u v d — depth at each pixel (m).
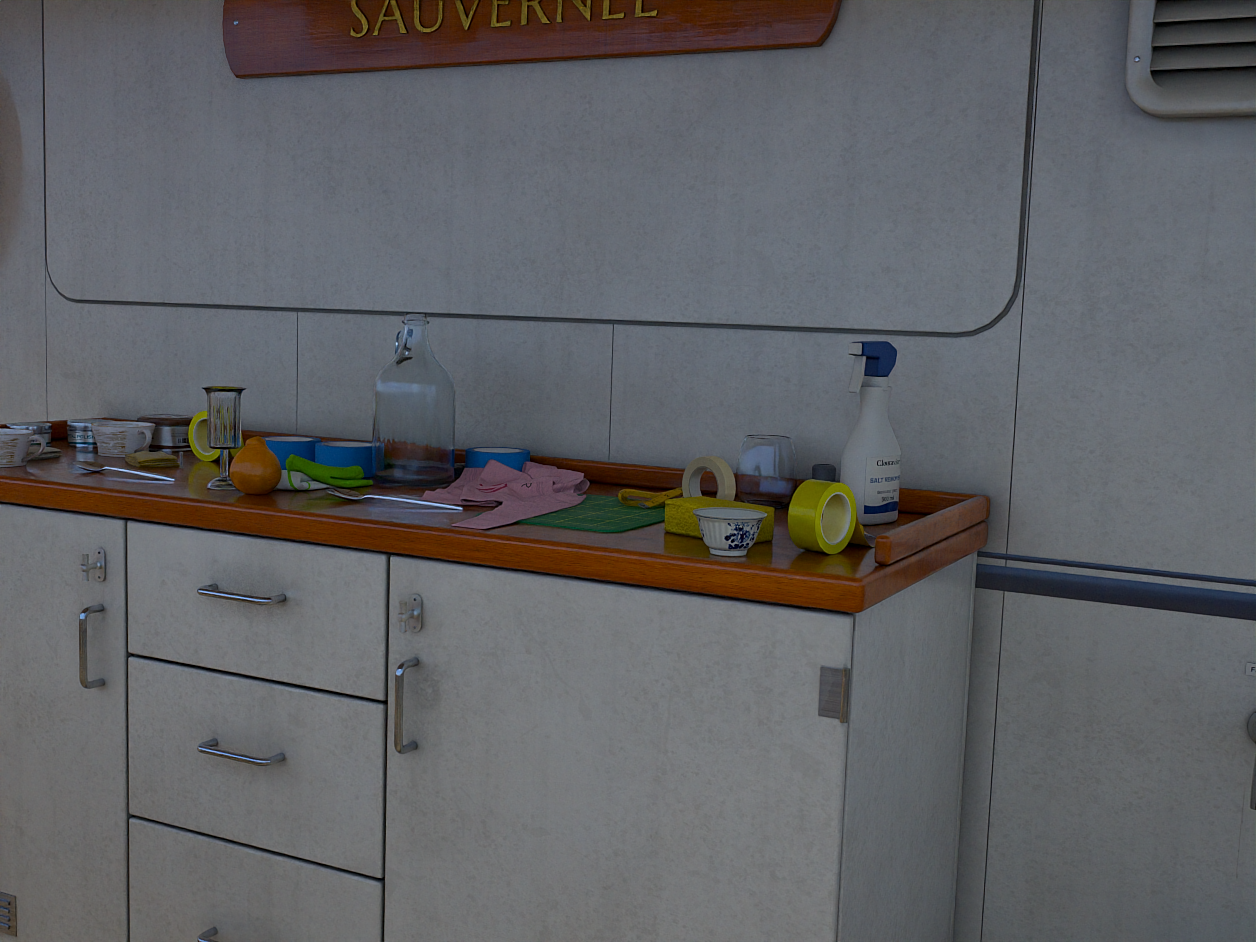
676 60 2.199
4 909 2.240
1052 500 2.004
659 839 1.699
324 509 1.919
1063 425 1.988
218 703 2.003
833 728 1.586
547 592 1.740
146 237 2.729
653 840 1.703
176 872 2.069
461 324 2.427
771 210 2.150
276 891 1.984
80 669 2.066
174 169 2.682
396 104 2.442
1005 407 2.023
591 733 1.729
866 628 1.616
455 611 1.805
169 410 2.748
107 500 2.050
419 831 1.861
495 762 1.797
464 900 1.838
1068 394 1.982
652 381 2.272
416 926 1.877
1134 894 2.000
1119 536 1.967
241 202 2.615
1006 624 2.049
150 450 2.549
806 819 1.611
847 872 1.630
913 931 1.915
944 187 2.029
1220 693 1.925
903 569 1.674
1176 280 1.905
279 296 2.594
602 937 1.747
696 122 2.193
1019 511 2.026
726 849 1.660
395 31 2.410
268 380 2.630
